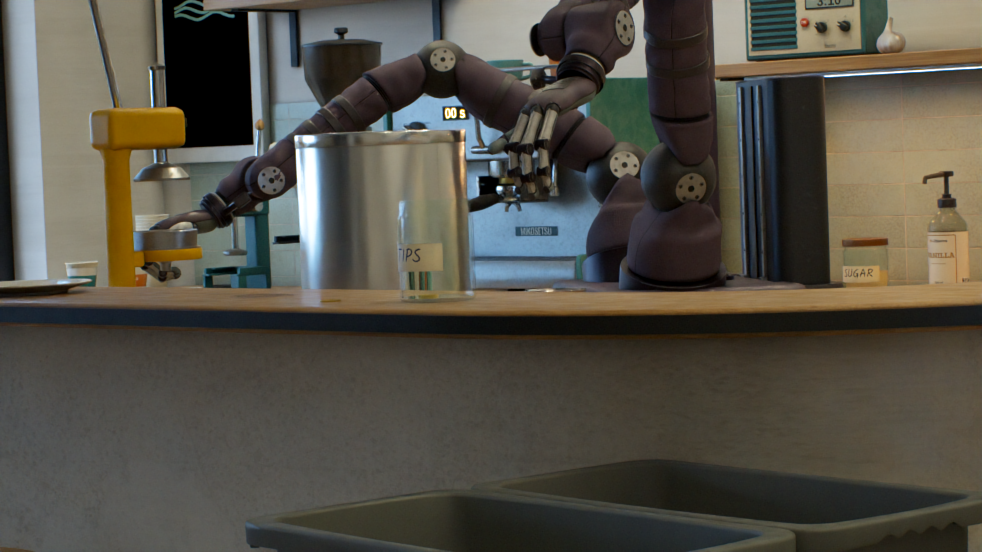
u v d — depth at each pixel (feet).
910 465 9.016
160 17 21.429
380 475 10.011
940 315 8.457
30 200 20.853
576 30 10.817
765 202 13.053
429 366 9.793
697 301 8.940
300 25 20.454
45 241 20.759
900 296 8.778
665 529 7.633
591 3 10.894
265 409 10.436
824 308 8.475
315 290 10.673
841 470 9.020
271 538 7.766
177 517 10.853
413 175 11.583
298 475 10.329
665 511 7.755
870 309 8.461
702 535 7.500
